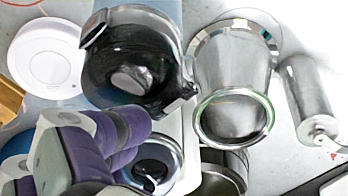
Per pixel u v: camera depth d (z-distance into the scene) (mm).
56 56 641
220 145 604
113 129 138
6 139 773
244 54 611
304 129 600
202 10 646
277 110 745
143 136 155
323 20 656
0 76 695
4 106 672
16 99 696
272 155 799
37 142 124
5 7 641
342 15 652
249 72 589
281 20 656
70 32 632
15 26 657
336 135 606
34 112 743
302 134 605
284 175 826
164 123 617
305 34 669
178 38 418
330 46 680
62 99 729
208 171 724
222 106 677
